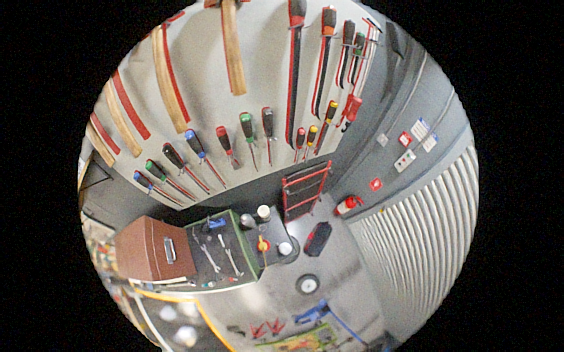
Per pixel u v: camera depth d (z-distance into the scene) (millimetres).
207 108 218
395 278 580
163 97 101
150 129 151
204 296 941
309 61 190
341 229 1500
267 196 951
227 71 159
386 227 794
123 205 214
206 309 817
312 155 649
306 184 931
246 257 538
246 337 614
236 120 293
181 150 269
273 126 372
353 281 1092
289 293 1086
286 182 797
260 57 155
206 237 584
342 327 645
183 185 386
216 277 463
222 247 566
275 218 799
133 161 160
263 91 247
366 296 901
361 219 1128
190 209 597
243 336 583
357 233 1275
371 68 218
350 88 303
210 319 718
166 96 104
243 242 615
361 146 811
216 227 613
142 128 129
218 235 582
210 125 264
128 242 182
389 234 756
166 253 320
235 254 553
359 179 1084
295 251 692
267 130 347
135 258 161
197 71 123
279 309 955
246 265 526
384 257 818
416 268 334
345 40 103
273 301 1022
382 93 370
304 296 1055
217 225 589
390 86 286
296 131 437
